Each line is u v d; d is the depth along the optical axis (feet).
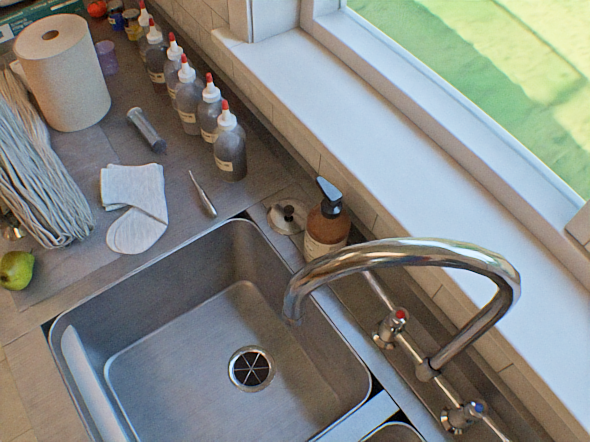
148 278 2.669
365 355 2.336
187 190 2.869
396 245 1.138
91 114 3.087
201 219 2.756
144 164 2.976
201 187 2.885
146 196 2.752
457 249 1.129
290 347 3.142
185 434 2.801
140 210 2.741
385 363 2.314
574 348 1.664
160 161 2.992
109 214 2.757
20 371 2.209
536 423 1.961
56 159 2.807
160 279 2.755
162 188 2.776
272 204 2.807
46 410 2.111
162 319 3.123
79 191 2.693
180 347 3.114
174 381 2.985
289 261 2.620
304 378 3.028
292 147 2.824
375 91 2.410
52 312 2.399
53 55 2.572
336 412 2.910
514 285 1.239
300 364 3.079
